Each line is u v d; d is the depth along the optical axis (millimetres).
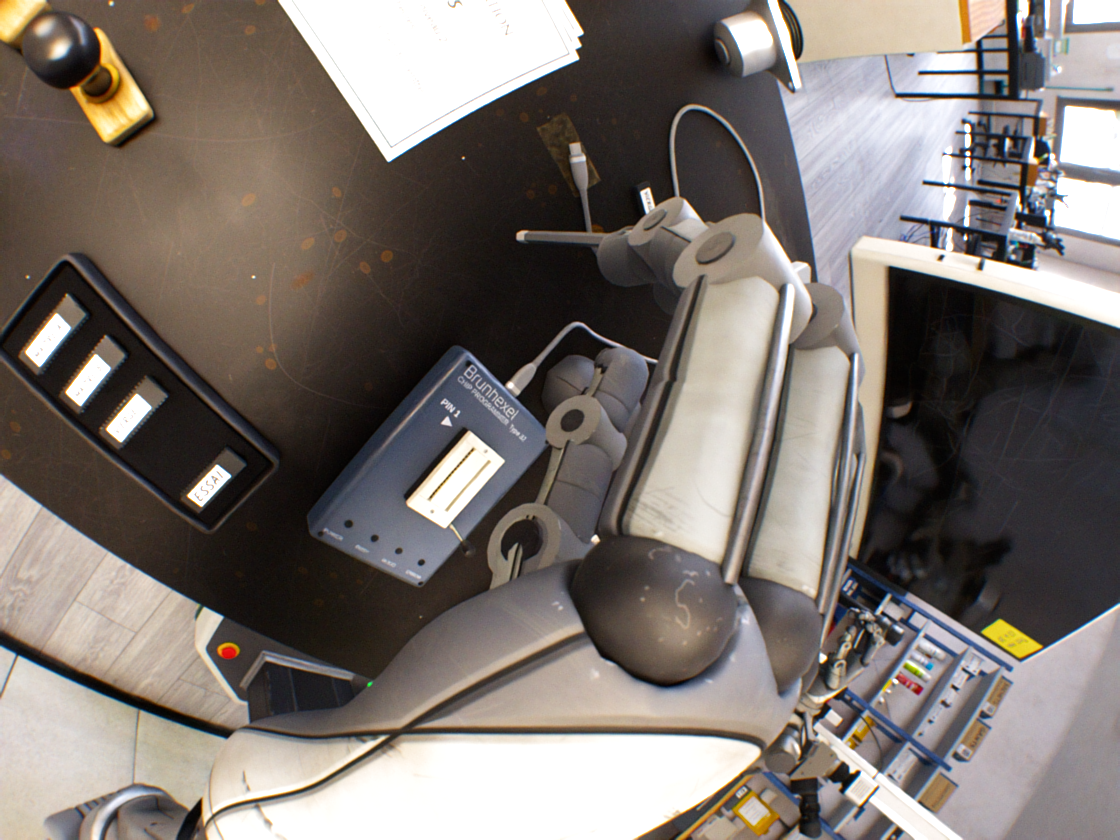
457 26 189
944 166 2567
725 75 293
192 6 121
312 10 150
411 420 247
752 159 345
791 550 51
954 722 1934
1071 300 152
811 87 1364
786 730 568
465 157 228
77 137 119
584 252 295
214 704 1039
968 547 350
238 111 158
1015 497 263
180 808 182
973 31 501
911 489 385
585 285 306
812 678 60
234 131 161
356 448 264
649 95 268
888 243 261
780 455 59
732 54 252
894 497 418
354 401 252
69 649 736
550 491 112
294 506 255
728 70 276
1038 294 169
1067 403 182
